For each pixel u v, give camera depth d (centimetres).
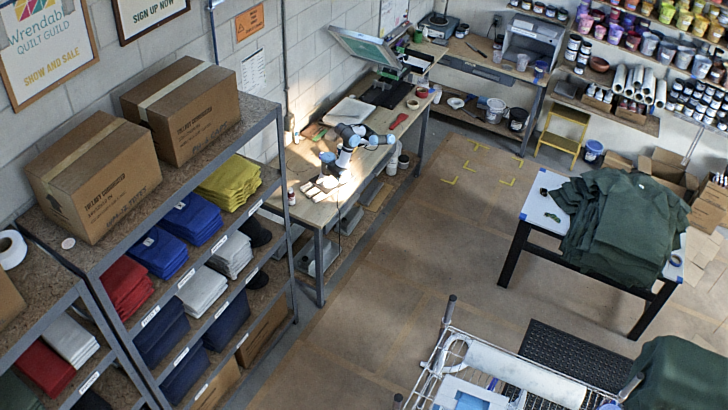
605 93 484.3
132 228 180.1
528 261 421.4
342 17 363.3
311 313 373.0
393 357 351.4
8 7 142.7
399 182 447.2
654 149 500.4
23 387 162.0
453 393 174.0
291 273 325.9
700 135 426.7
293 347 351.5
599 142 518.2
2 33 143.6
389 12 431.1
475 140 535.4
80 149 171.3
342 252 387.4
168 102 194.5
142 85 203.1
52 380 169.8
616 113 466.1
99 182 165.9
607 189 333.7
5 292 140.6
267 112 236.3
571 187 361.8
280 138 253.2
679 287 408.5
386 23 434.6
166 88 201.6
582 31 428.9
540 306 389.1
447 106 541.4
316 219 315.1
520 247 366.8
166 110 190.6
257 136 325.0
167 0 210.7
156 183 195.6
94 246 172.5
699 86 425.8
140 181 186.4
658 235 300.2
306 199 326.9
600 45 464.8
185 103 194.5
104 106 203.3
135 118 199.2
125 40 197.9
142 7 199.4
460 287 398.5
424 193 472.1
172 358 234.2
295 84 342.4
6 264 159.1
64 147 171.9
